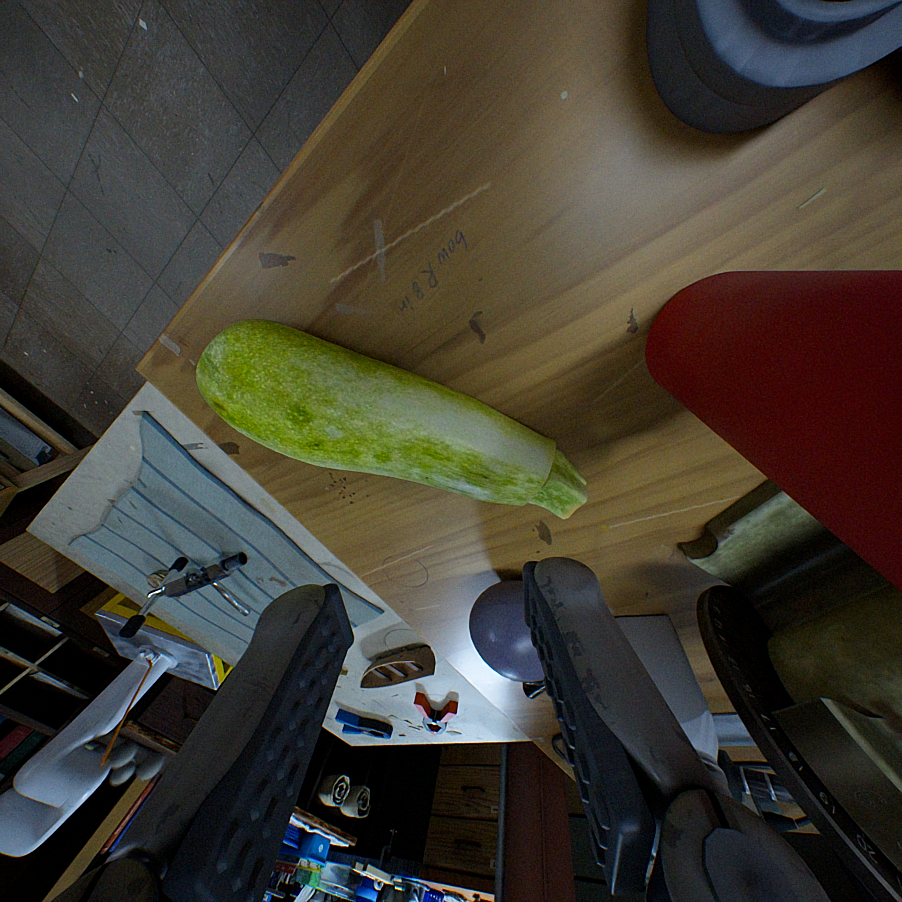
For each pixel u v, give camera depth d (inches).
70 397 53.33
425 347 6.21
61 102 32.21
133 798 49.29
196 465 10.16
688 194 4.45
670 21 3.29
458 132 4.55
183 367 7.48
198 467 10.19
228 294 6.38
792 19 2.74
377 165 4.90
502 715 15.54
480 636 7.60
